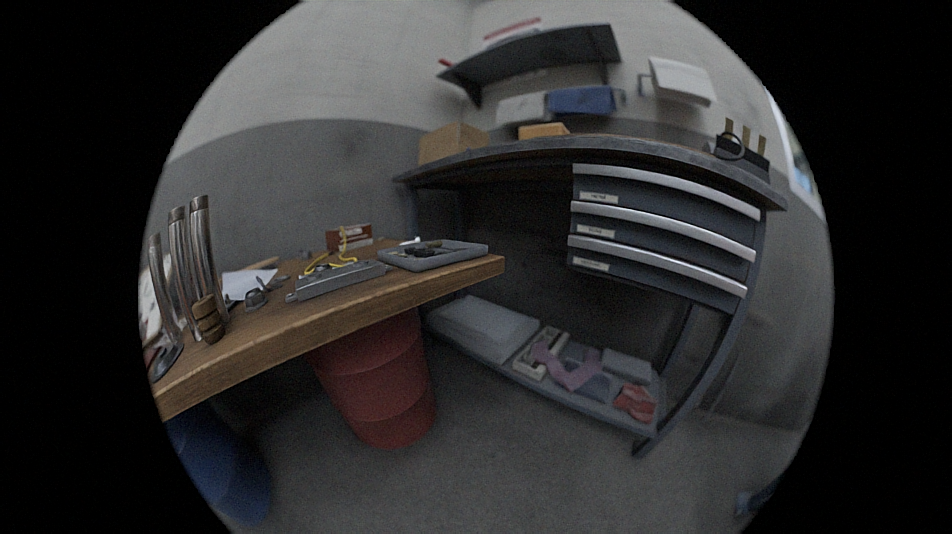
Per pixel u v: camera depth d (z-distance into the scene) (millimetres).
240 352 94
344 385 378
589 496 359
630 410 478
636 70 285
